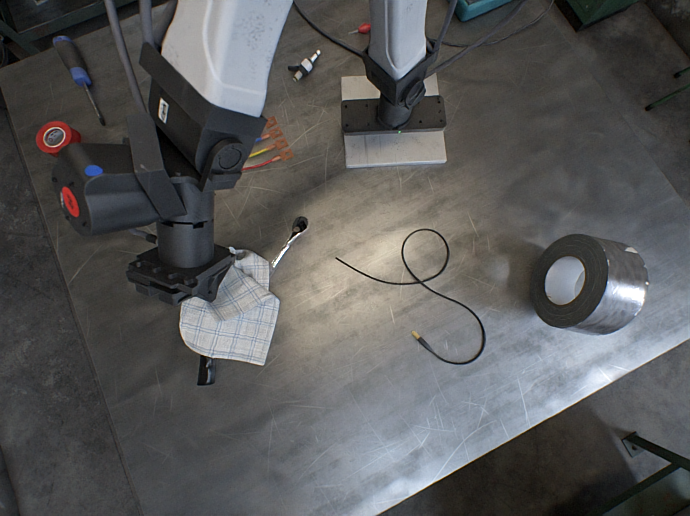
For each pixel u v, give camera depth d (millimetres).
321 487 437
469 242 499
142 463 442
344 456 444
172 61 199
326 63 558
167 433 449
